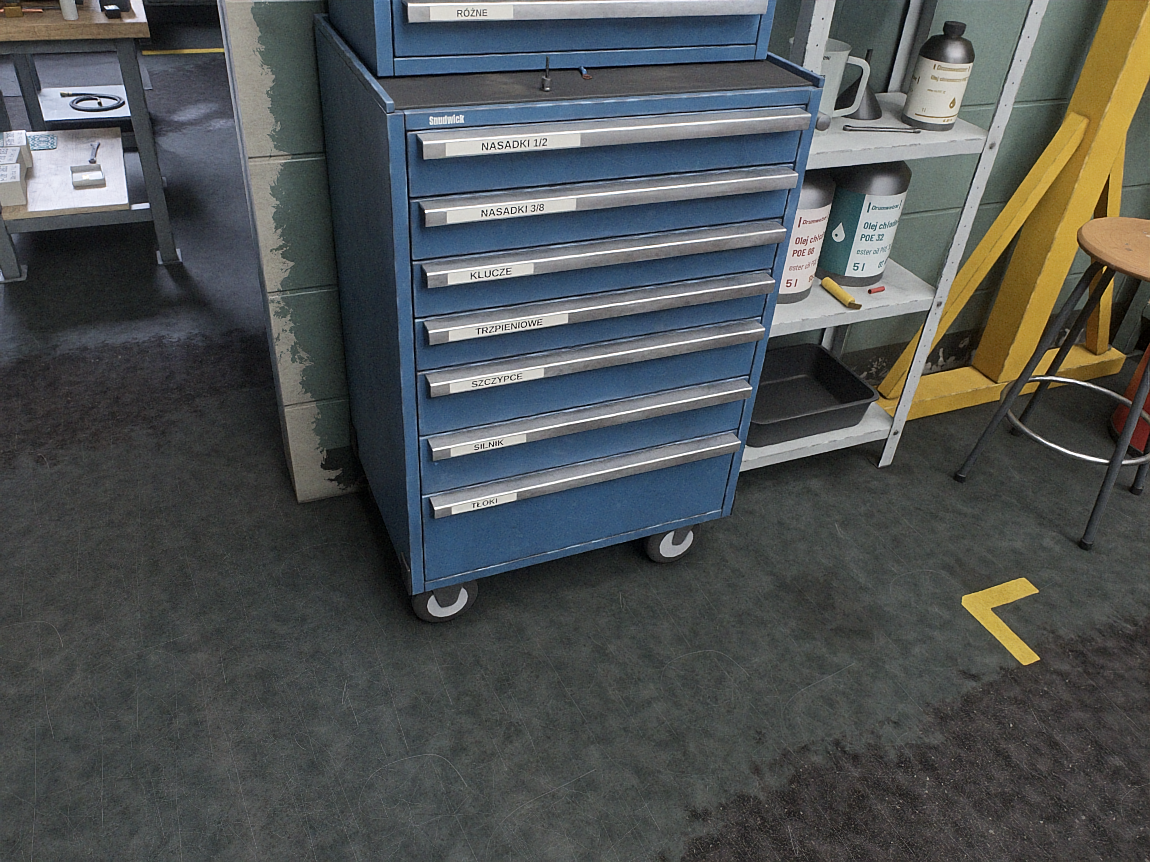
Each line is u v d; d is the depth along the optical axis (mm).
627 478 1634
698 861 1385
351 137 1327
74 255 2824
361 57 1280
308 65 1486
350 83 1263
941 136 1735
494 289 1301
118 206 2679
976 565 1961
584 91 1220
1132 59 1976
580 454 1553
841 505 2094
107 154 2976
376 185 1230
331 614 1729
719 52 1370
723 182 1318
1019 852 1432
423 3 1140
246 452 2103
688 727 1578
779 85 1312
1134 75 2006
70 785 1415
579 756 1518
